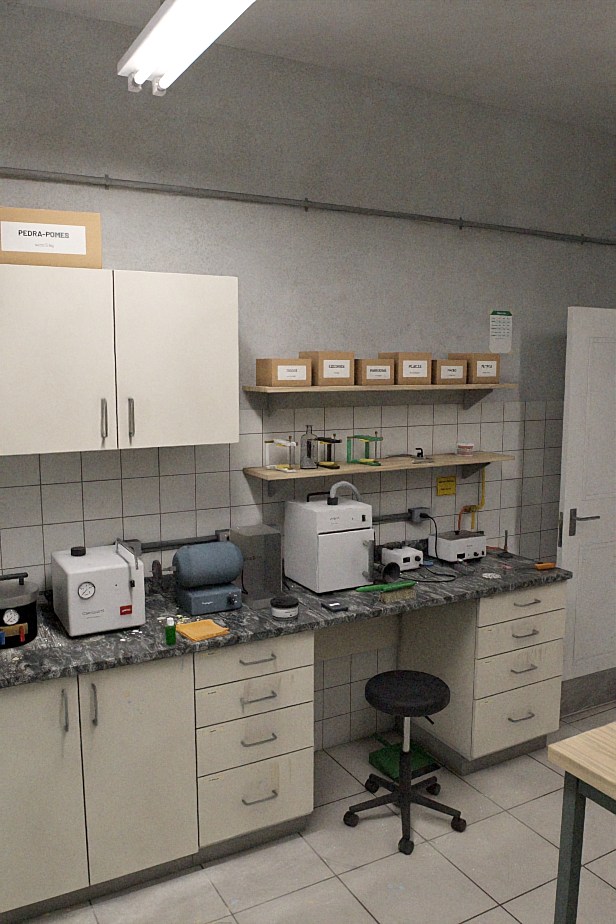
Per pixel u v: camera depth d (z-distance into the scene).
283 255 3.102
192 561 2.701
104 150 2.703
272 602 2.687
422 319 3.484
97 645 2.426
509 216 3.670
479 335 3.663
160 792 2.475
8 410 2.345
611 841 2.781
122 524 2.894
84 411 2.461
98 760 2.357
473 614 3.115
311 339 3.212
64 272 2.378
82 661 2.293
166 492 2.966
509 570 3.324
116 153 2.725
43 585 2.773
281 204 3.070
